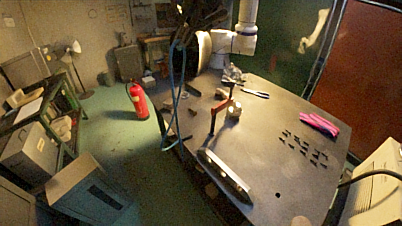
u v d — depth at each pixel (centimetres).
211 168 39.5
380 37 64.0
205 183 98.8
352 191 46.4
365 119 98.5
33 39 121.6
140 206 98.6
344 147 44.3
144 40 226.6
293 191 32.9
